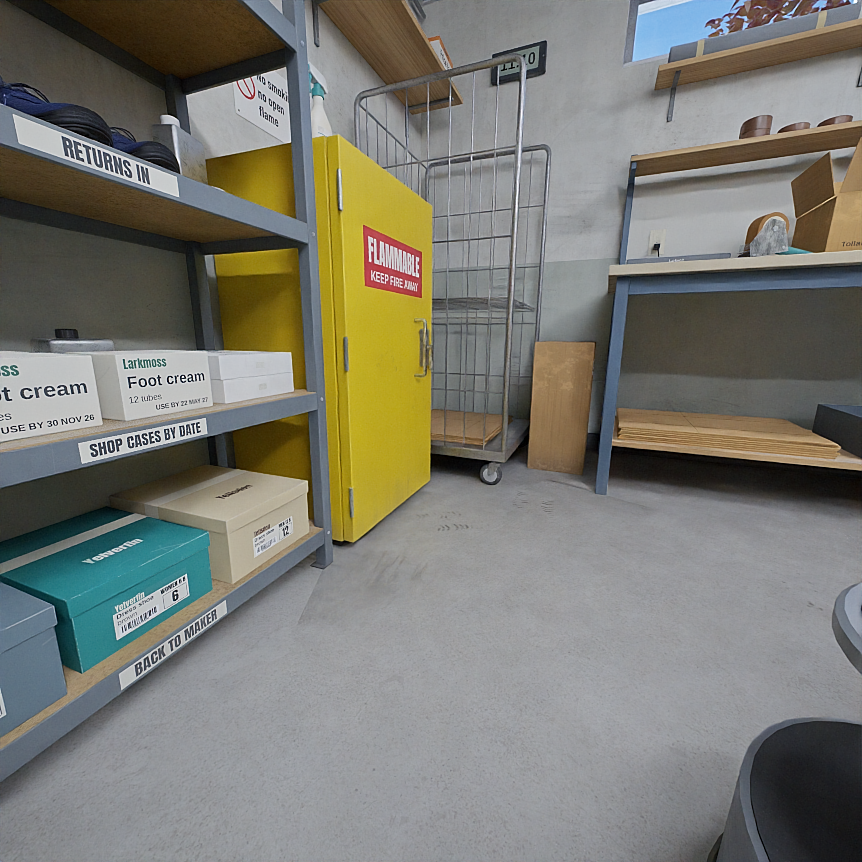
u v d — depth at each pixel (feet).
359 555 4.017
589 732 2.258
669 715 2.367
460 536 4.413
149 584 2.409
